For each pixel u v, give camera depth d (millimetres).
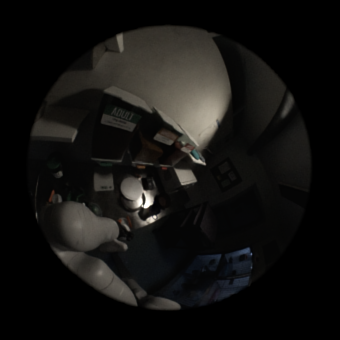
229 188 1473
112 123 201
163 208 783
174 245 1140
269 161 660
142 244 963
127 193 588
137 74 178
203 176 1934
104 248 92
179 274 636
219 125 765
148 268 635
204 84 302
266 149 636
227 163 1542
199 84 301
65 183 236
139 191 682
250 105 458
